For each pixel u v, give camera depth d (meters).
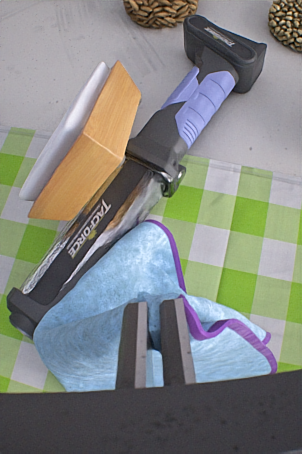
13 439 0.074
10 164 0.388
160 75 0.419
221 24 0.444
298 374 0.084
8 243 0.357
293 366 0.303
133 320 0.135
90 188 0.286
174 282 0.332
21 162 0.388
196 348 0.174
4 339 0.325
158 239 0.320
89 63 0.433
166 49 0.433
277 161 0.372
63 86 0.423
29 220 0.364
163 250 0.334
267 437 0.070
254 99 0.400
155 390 0.085
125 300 0.307
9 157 0.391
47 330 0.260
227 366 0.266
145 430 0.075
